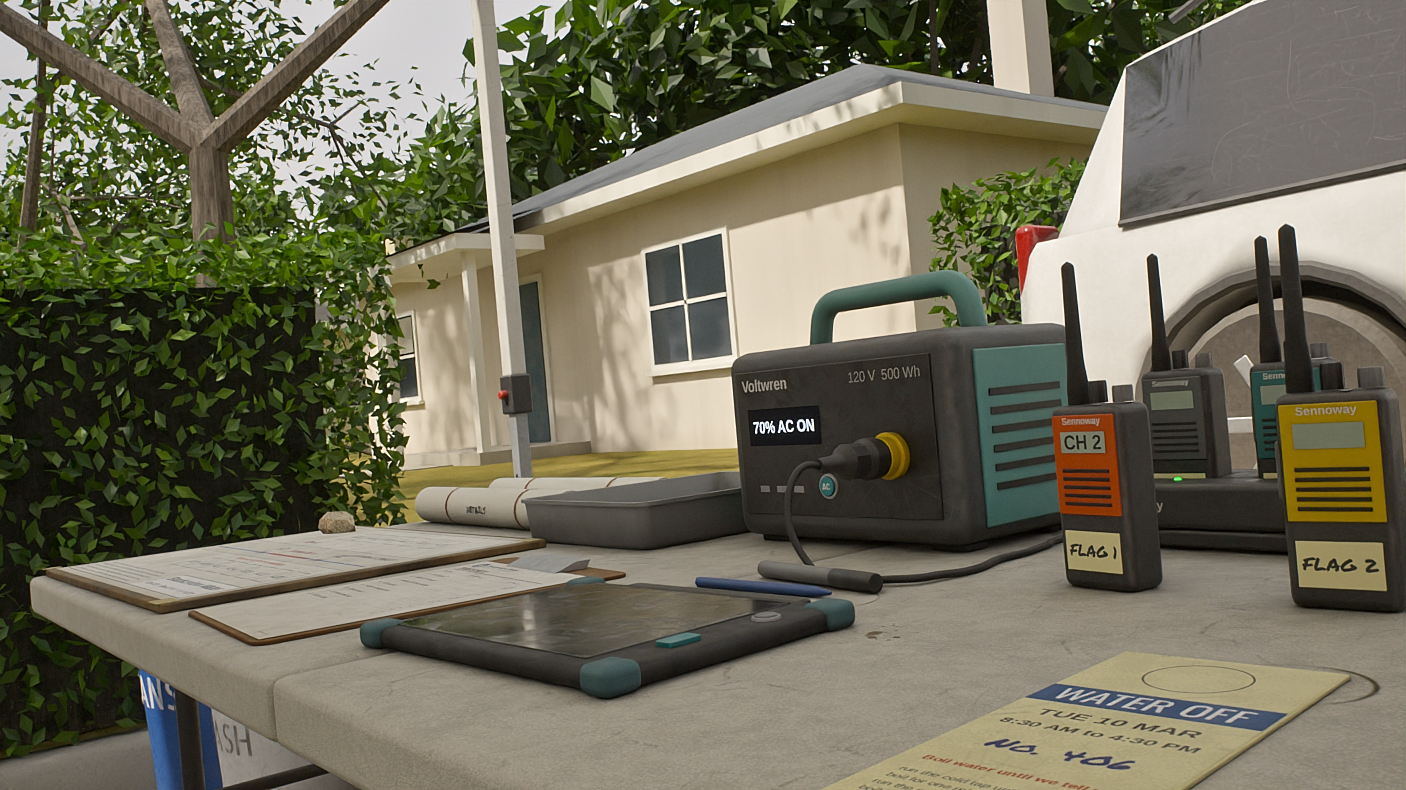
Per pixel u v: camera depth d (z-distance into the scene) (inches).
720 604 29.50
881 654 25.03
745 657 25.88
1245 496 33.21
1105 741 17.67
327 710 25.28
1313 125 129.96
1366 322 125.47
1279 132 132.84
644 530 45.85
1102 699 19.90
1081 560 30.29
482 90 80.80
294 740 27.02
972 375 37.98
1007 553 35.91
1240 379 135.43
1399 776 15.48
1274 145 133.05
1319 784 15.45
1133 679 20.97
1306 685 19.66
